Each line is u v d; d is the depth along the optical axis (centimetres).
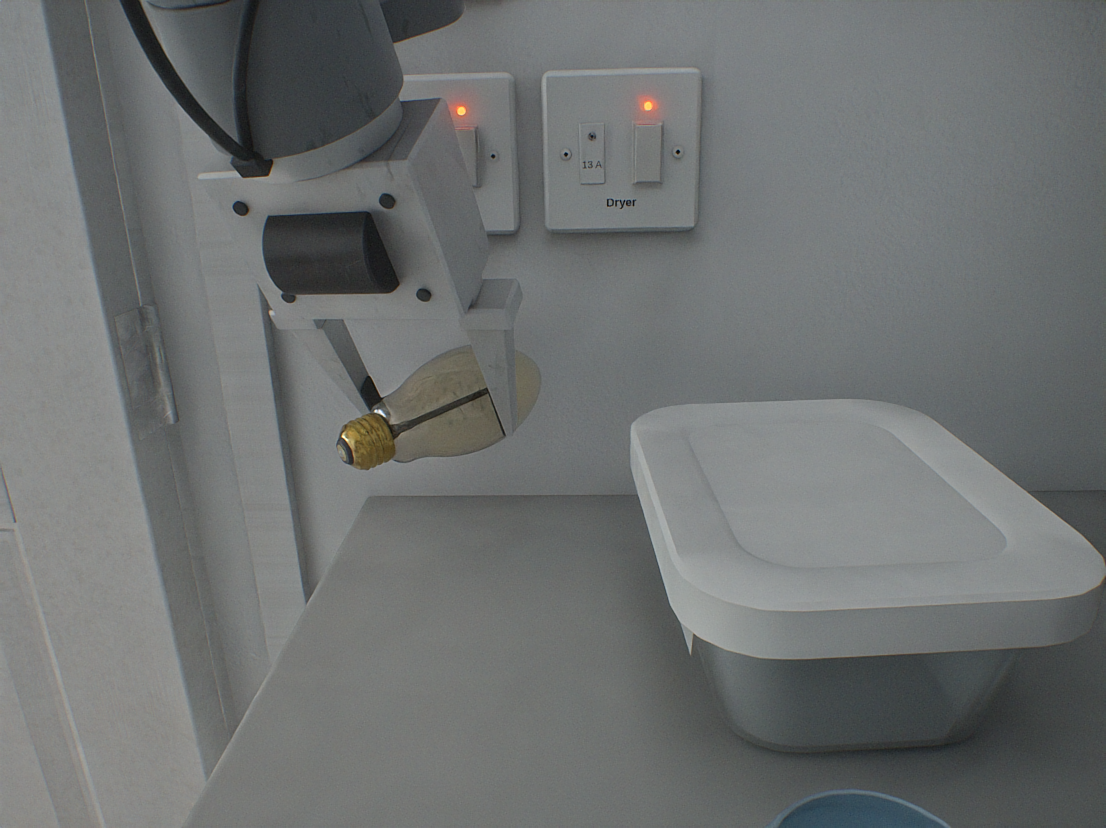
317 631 39.6
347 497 53.8
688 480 34.5
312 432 52.3
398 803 29.5
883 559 28.6
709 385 50.2
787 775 30.2
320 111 27.5
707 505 32.3
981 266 47.1
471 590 42.7
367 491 53.6
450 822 28.6
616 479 52.6
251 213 32.4
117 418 48.3
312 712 34.2
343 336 40.8
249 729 33.2
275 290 35.5
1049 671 35.2
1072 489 51.6
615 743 32.1
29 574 53.4
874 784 29.7
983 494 32.5
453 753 31.8
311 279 32.2
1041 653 36.4
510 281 36.6
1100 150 44.6
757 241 47.1
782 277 47.8
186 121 44.9
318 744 32.4
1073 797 28.7
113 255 46.7
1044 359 48.8
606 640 38.4
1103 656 36.0
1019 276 47.2
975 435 50.6
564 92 44.0
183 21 25.3
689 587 27.6
